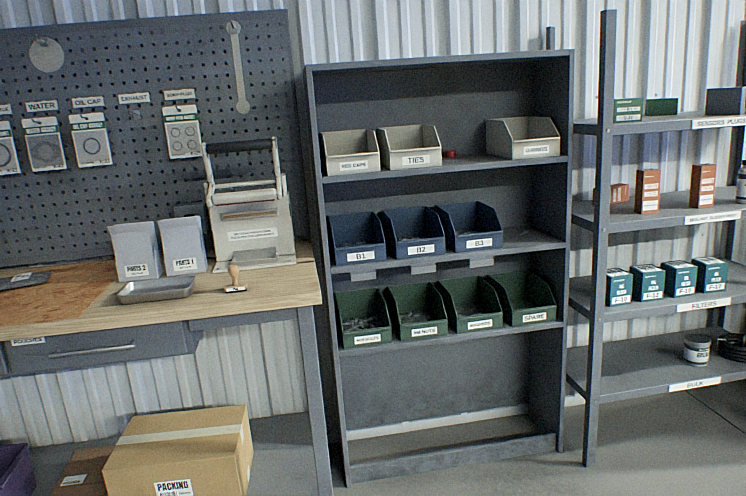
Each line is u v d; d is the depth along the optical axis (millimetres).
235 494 1671
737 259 2384
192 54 1794
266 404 2225
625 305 1921
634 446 2120
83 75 1760
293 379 2206
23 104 1755
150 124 1831
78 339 1426
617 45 2054
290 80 1862
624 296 1920
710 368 2069
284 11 1802
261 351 2162
